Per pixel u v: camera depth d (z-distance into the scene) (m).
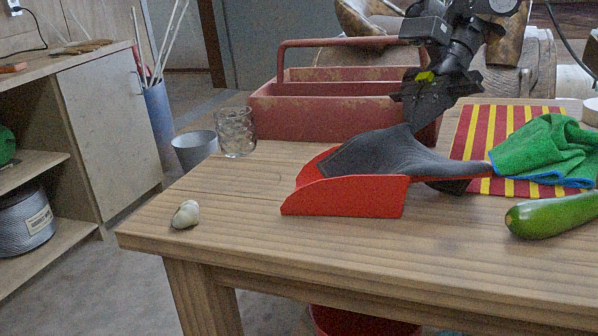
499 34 0.788
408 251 0.626
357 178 0.660
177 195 0.843
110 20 3.062
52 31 2.661
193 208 0.719
